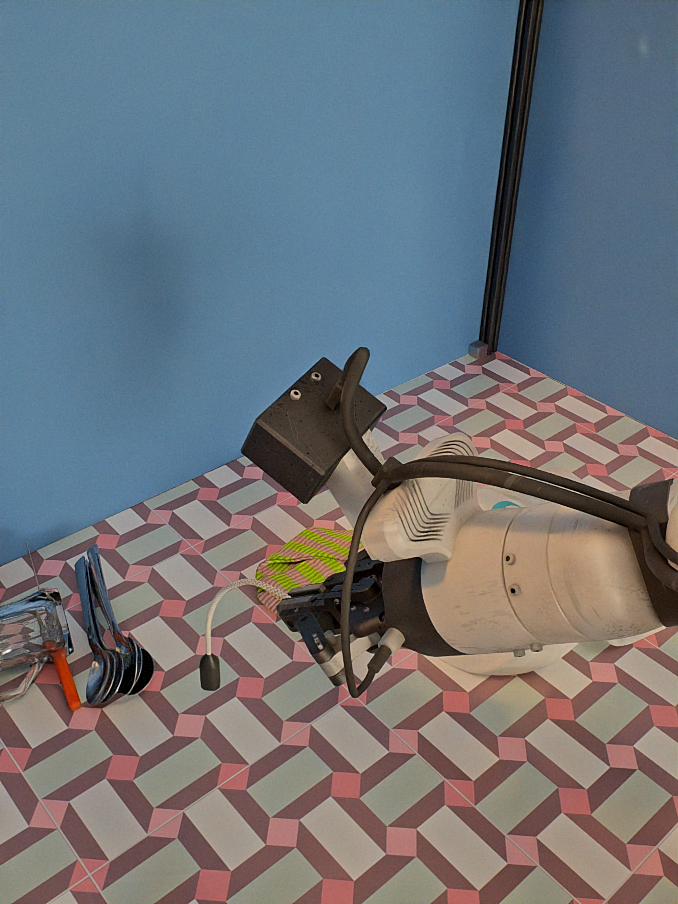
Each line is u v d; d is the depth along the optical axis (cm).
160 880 62.0
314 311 100.2
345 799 67.3
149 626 81.3
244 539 91.4
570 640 42.7
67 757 69.9
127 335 85.0
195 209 83.6
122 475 92.5
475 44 97.9
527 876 62.6
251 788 68.0
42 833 64.7
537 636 43.3
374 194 98.1
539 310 116.2
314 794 67.6
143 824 65.4
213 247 87.0
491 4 96.8
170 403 92.3
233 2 76.7
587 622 40.5
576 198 105.6
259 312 94.8
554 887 62.0
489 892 61.7
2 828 64.9
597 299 108.6
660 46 91.2
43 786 67.8
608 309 107.9
